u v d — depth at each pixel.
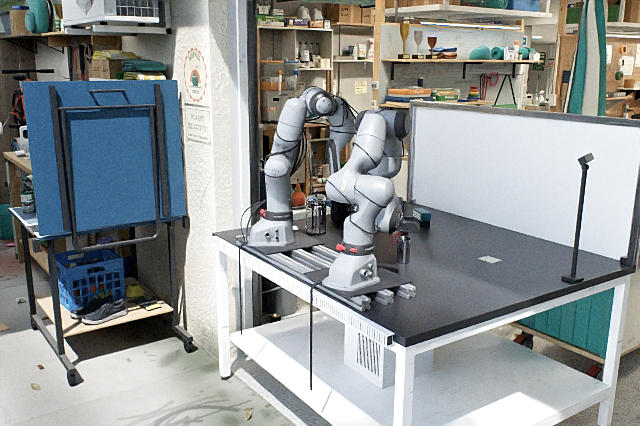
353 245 2.239
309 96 2.601
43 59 5.678
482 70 5.489
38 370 3.314
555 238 2.949
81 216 3.121
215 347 3.452
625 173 2.621
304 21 7.281
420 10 4.743
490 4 5.136
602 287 2.535
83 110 3.042
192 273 3.570
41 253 4.635
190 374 3.286
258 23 6.988
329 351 3.047
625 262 2.642
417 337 1.953
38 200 2.989
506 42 5.604
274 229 2.704
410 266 2.591
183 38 3.241
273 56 7.426
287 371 2.849
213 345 3.470
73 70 4.871
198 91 3.169
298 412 2.942
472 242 2.940
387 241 2.944
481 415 2.509
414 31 4.777
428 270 2.543
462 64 5.323
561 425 2.855
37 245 3.034
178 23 3.265
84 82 3.023
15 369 3.323
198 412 2.935
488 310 2.142
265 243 2.703
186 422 2.853
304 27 7.297
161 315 3.779
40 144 2.952
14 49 5.806
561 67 6.584
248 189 3.287
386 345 1.962
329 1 6.402
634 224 2.592
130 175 3.235
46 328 3.580
